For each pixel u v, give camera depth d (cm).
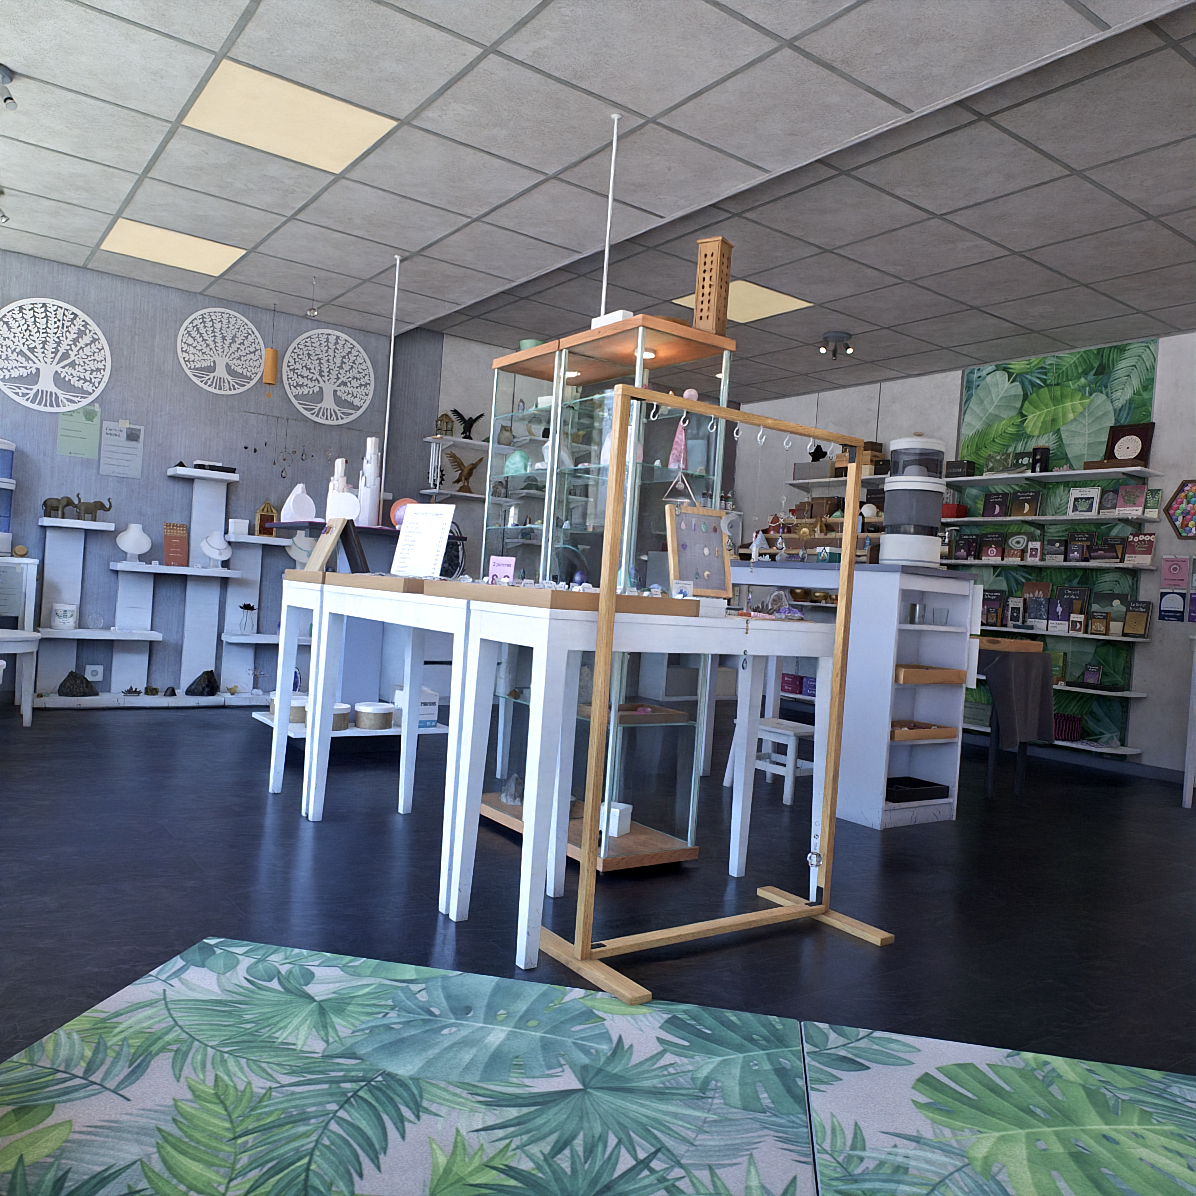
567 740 258.6
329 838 300.6
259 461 583.2
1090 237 420.8
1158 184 366.1
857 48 266.1
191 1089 151.9
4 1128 138.1
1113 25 247.8
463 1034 176.8
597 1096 158.5
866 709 374.0
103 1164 131.6
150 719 496.8
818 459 736.6
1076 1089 172.8
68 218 447.9
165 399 551.0
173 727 478.2
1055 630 573.3
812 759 522.3
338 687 456.6
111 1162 132.2
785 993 206.7
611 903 257.8
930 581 377.1
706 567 266.5
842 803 381.0
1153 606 547.0
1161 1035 199.2
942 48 263.2
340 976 198.1
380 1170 134.7
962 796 446.7
